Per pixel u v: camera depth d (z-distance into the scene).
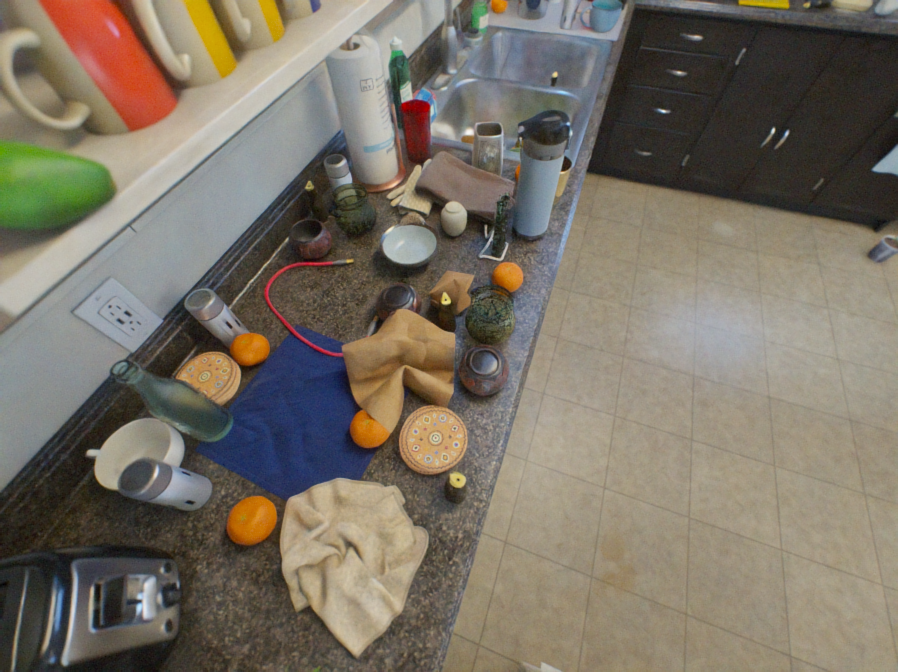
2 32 0.400
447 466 0.572
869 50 1.567
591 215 2.255
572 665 1.165
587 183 2.417
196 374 0.664
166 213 0.617
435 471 0.573
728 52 1.720
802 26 1.584
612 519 1.379
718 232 2.160
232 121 0.373
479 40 1.404
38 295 0.268
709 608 1.234
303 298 0.789
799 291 1.923
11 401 0.495
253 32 0.425
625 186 2.395
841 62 1.623
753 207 2.268
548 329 1.827
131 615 0.428
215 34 0.380
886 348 1.738
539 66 1.525
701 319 1.842
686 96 1.906
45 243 0.270
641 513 1.388
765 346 1.755
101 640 0.381
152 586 0.462
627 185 2.399
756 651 1.175
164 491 0.498
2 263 0.260
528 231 0.838
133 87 0.329
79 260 0.286
